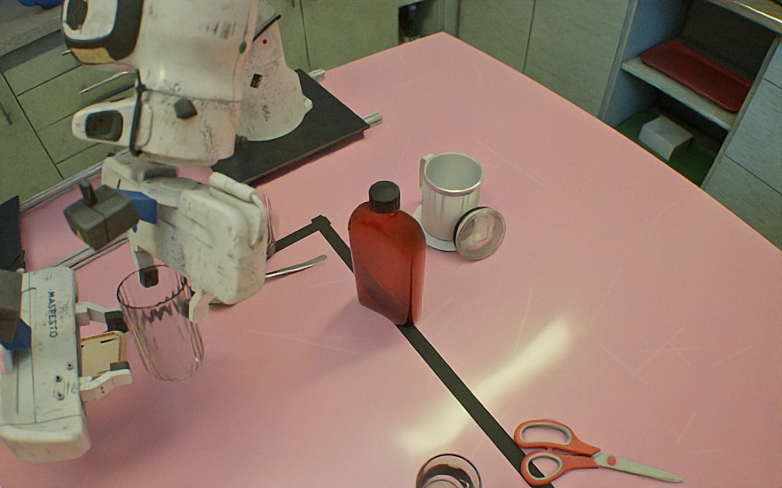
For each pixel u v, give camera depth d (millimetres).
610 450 463
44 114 1273
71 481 458
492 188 755
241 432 506
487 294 618
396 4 1831
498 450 478
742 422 457
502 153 815
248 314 616
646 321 570
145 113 310
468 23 1997
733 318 556
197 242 347
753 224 1249
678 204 711
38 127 1283
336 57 1836
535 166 788
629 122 1773
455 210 624
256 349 580
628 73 1552
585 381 523
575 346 556
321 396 534
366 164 811
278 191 777
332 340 585
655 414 483
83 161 1457
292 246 694
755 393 478
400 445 490
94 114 306
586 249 659
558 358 547
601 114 1649
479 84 976
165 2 286
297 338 589
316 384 545
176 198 349
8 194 1336
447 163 664
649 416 483
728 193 1293
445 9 1997
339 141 826
